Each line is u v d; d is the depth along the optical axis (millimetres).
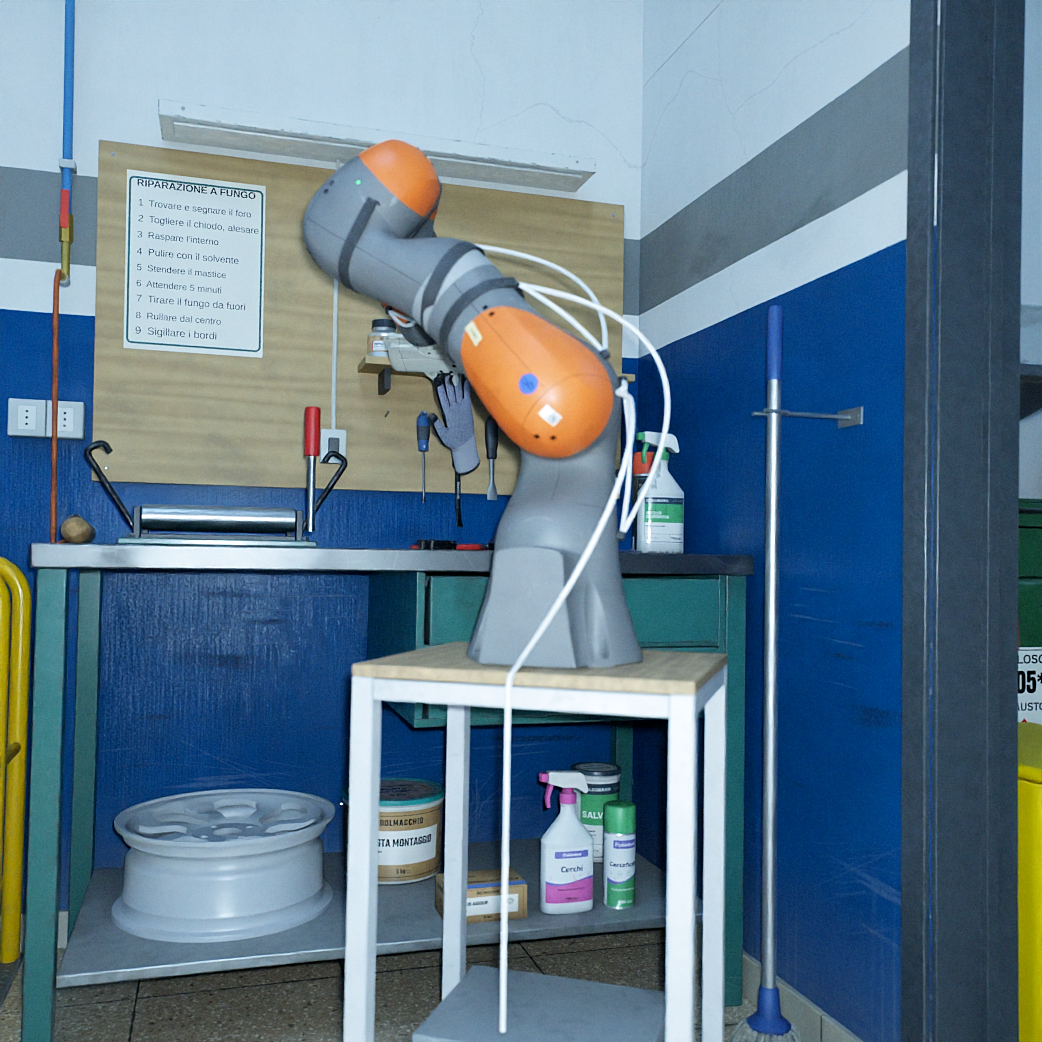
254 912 1877
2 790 1967
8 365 2262
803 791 1905
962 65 1597
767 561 1733
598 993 1479
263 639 2408
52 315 2290
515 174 2504
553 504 1374
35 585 2270
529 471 1452
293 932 1884
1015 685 1607
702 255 2349
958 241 1590
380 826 2152
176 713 2350
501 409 1345
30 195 2281
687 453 2399
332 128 2324
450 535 2541
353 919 1304
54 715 1678
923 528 1583
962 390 1588
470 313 1395
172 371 2344
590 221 2644
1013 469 1613
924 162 1603
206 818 2121
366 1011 1300
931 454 1585
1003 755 1598
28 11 2287
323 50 2471
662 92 2584
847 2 1833
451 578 1858
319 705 2442
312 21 2465
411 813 2162
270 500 2418
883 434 1701
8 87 2273
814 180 1917
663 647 1985
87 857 2206
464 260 1434
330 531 2456
